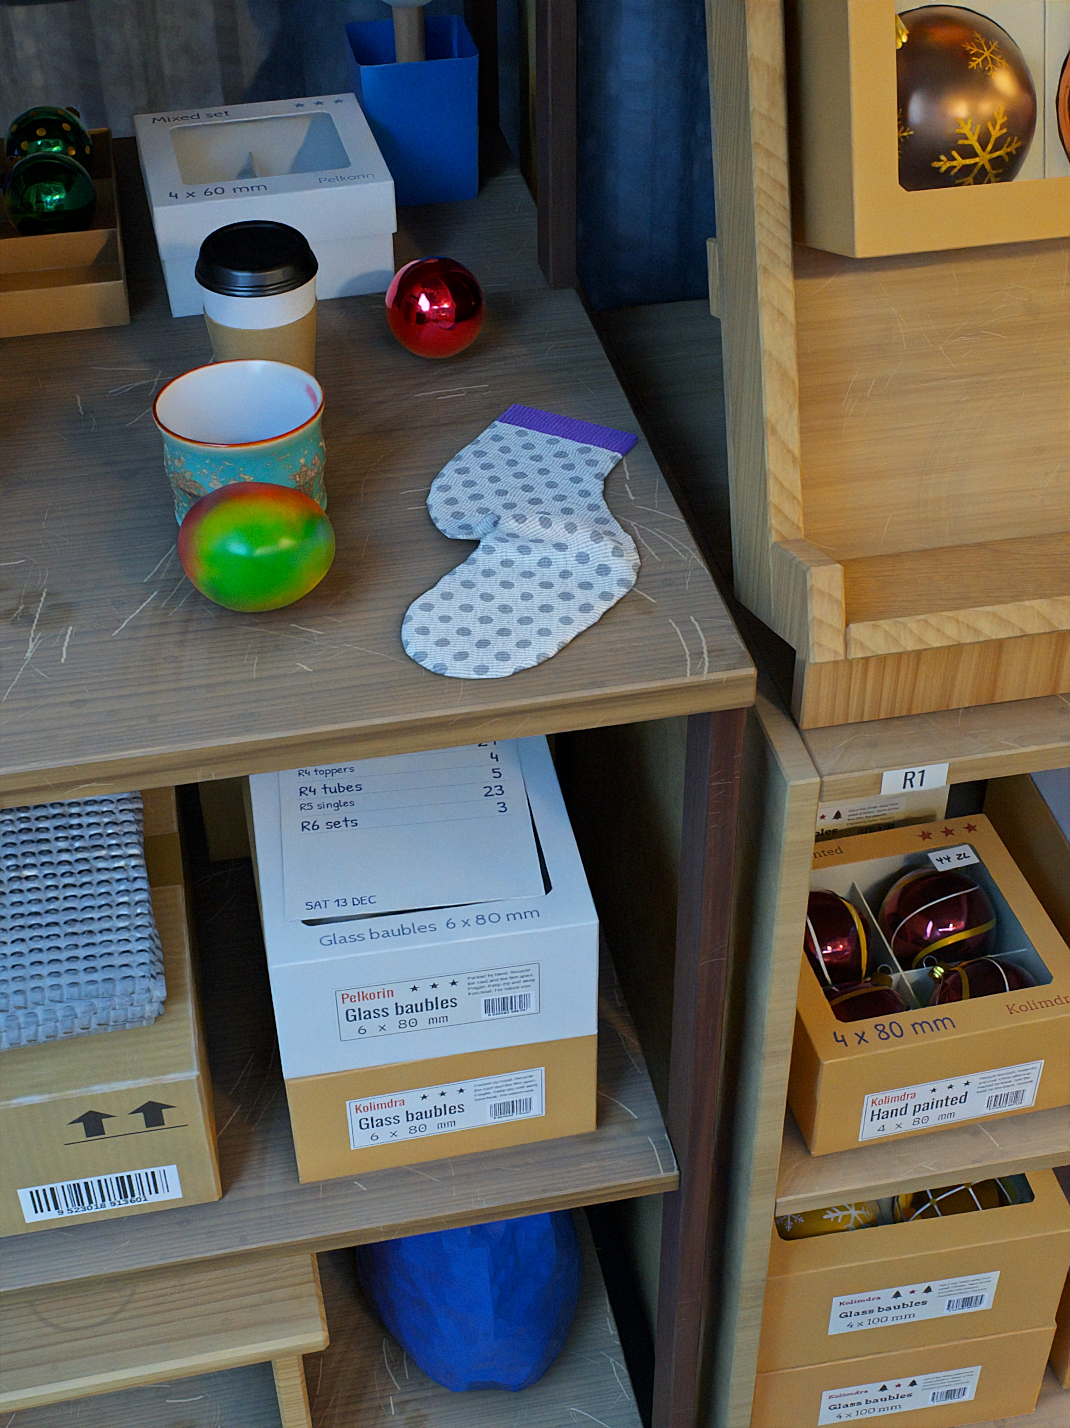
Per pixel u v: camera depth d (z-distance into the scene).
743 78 0.903
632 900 1.454
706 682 0.930
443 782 1.191
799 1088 1.243
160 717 0.909
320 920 1.122
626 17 1.523
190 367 1.164
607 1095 1.242
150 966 1.170
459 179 1.329
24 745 0.894
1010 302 1.011
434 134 1.305
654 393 1.293
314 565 0.937
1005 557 1.013
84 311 1.194
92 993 1.154
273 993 1.090
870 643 0.924
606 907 1.570
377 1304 1.517
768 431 0.946
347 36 1.330
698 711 0.941
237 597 0.924
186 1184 1.164
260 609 0.943
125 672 0.935
